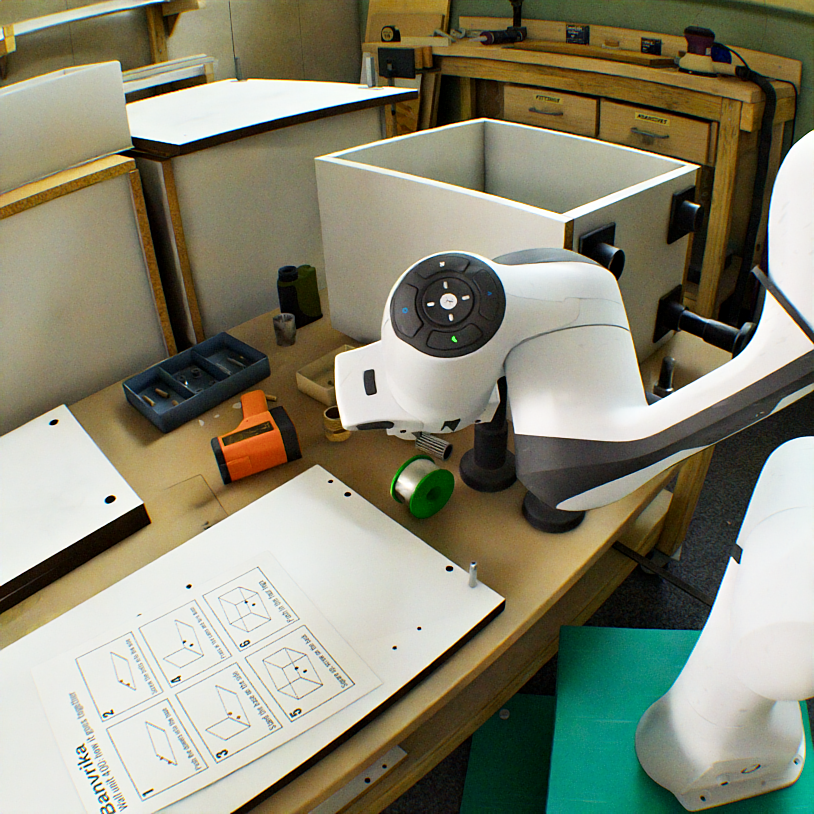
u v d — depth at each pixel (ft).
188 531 2.440
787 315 1.027
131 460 2.809
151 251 3.314
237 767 1.574
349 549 2.268
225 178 3.489
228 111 3.615
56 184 2.821
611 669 2.417
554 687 3.656
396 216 2.895
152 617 2.020
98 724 1.661
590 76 6.117
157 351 3.634
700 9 6.238
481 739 3.366
